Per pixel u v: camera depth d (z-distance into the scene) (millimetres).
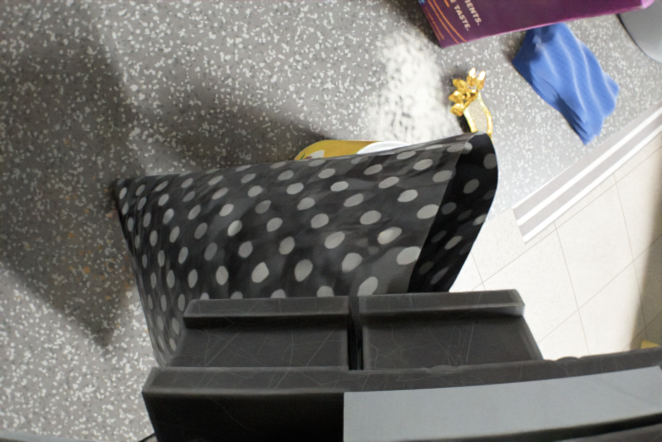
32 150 334
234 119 383
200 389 62
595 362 62
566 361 63
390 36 417
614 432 54
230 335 78
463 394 59
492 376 62
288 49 389
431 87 437
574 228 1738
